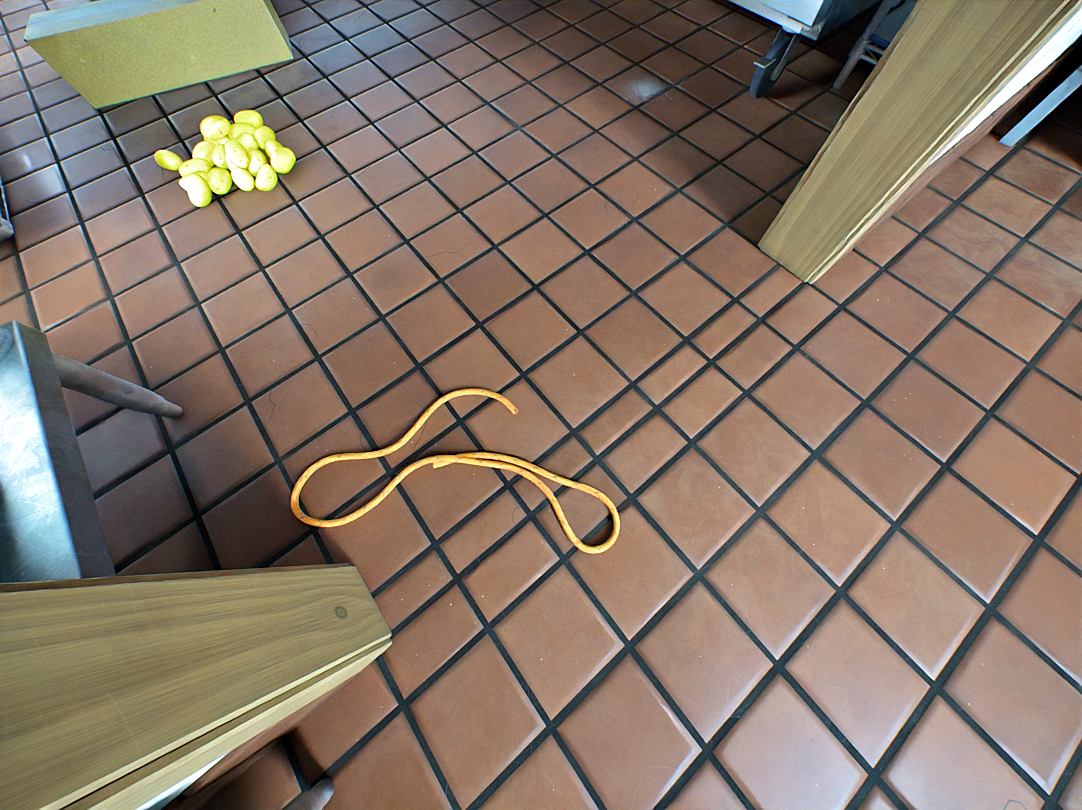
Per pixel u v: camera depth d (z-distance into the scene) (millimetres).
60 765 189
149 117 1077
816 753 484
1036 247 792
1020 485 604
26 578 364
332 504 629
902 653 523
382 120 1036
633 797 473
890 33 909
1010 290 751
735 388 687
